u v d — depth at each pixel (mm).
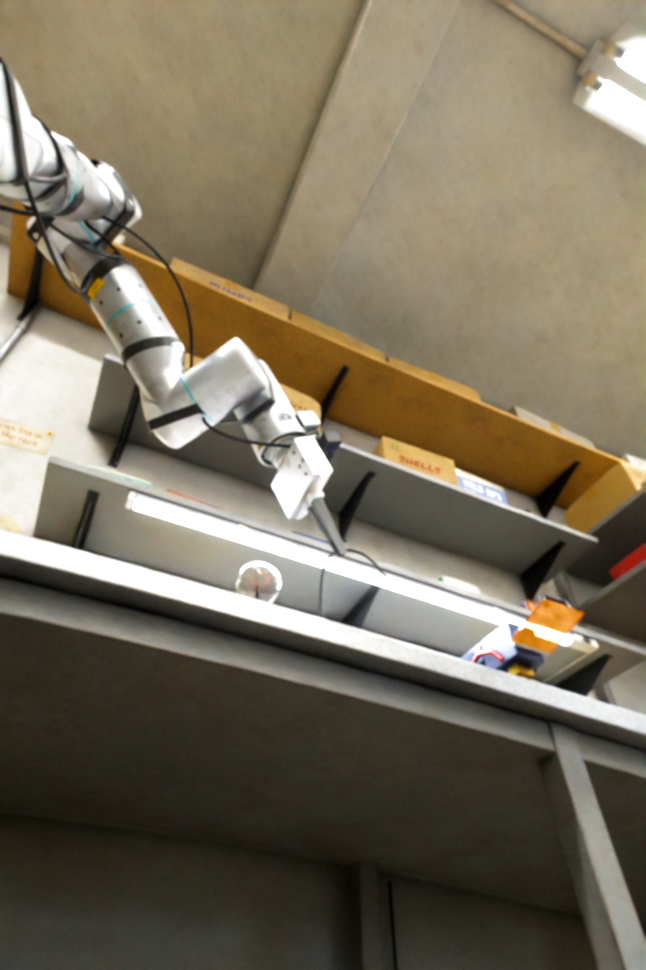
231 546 1353
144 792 904
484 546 1934
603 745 807
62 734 769
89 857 1004
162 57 1950
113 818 981
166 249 2361
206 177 2178
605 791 839
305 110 2030
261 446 1005
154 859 1039
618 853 1006
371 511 1834
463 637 1587
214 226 2293
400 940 1126
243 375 965
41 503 1269
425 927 1159
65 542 1357
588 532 2020
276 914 1064
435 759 796
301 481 967
